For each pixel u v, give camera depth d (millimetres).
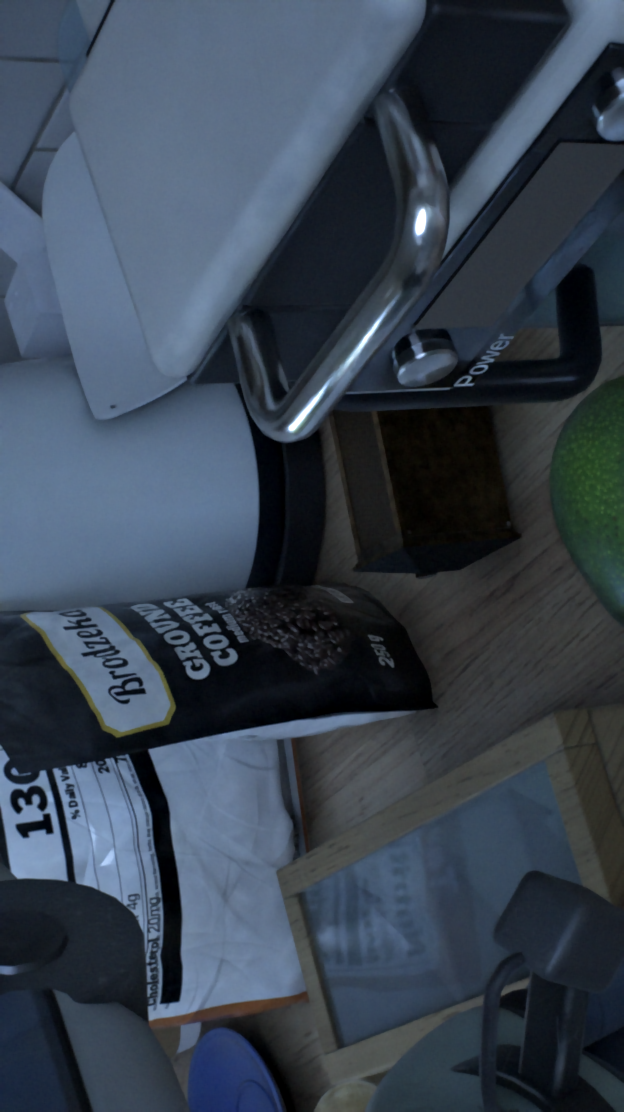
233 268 457
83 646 883
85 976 135
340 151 427
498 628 880
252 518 991
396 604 950
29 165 1103
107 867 968
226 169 450
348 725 928
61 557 954
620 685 810
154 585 985
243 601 924
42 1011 130
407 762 953
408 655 935
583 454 713
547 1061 416
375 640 931
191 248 468
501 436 866
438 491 844
